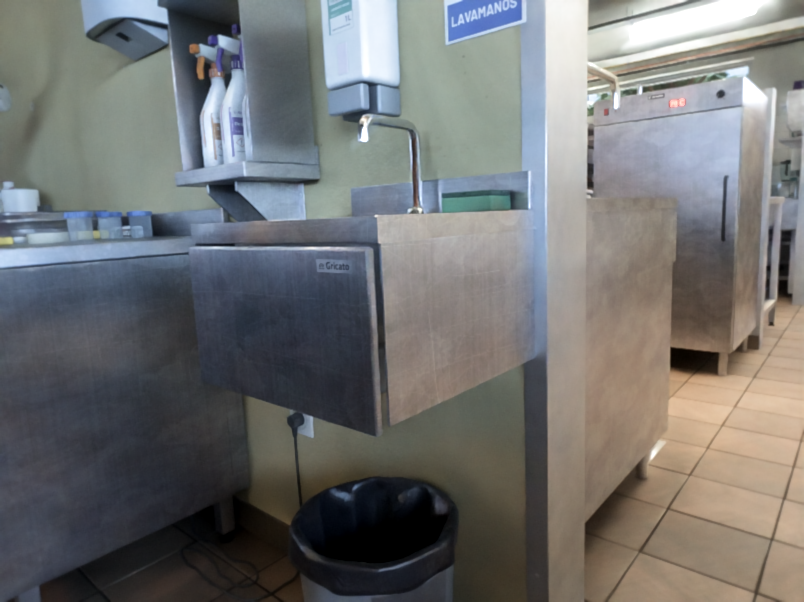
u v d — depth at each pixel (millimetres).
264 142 1047
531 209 846
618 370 1372
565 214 885
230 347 789
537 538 927
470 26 874
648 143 2771
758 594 1223
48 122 2166
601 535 1463
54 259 1103
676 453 1928
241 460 1475
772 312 3804
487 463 977
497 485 969
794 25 6394
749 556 1352
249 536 1530
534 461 910
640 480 1750
